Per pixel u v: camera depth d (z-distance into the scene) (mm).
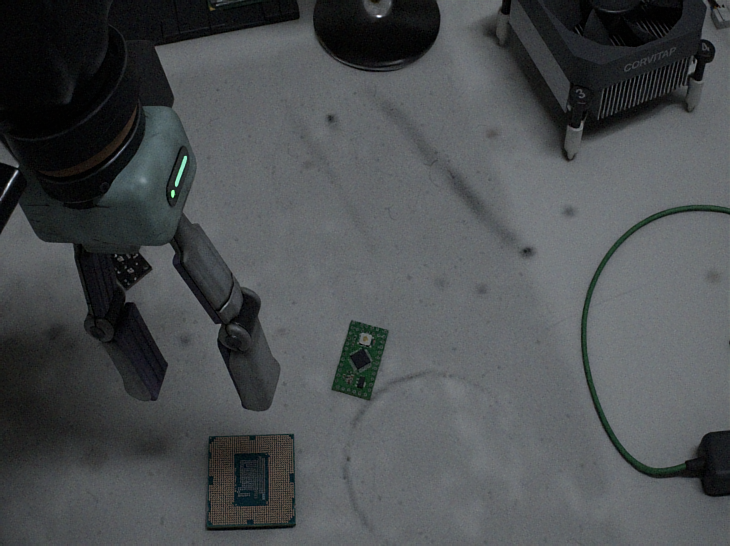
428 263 607
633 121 658
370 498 541
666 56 618
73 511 533
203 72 669
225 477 539
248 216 619
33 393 563
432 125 653
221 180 630
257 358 464
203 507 536
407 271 604
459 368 576
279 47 680
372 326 585
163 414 560
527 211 625
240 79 667
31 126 385
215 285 439
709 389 573
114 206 399
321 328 586
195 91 662
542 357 580
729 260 612
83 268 444
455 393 569
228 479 539
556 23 614
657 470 544
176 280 598
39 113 375
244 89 663
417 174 635
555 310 594
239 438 549
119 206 398
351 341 580
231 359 461
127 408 561
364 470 548
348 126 651
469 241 614
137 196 393
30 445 549
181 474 544
